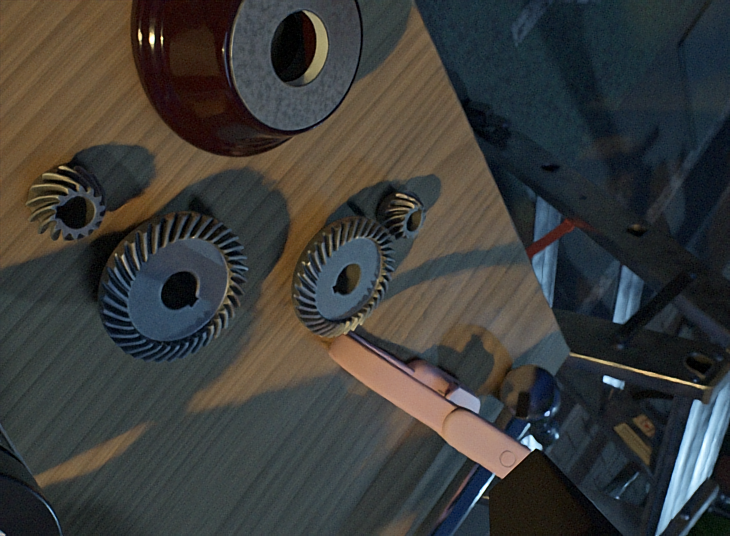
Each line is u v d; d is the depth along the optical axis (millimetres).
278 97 214
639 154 2258
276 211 275
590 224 1200
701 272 1068
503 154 1425
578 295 2377
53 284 222
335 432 365
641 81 2065
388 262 308
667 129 2328
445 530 444
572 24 1698
